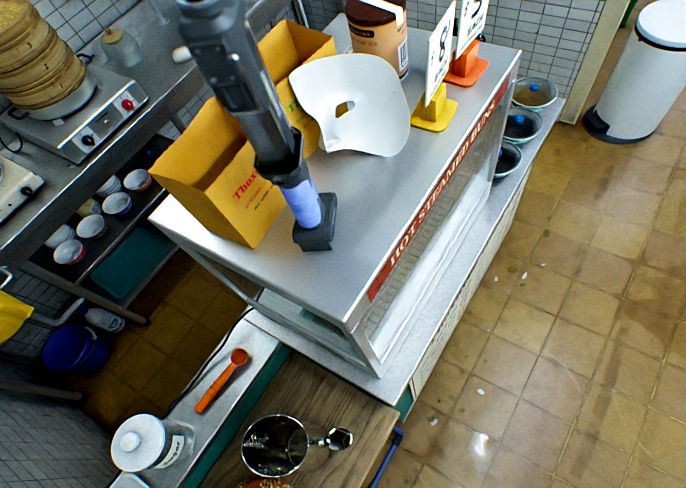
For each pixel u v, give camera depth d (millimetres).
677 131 2132
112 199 1767
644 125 2044
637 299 1761
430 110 622
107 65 1723
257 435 834
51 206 1394
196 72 1645
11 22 1174
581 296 1804
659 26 1690
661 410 1554
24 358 1947
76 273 1650
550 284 1850
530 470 1527
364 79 582
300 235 538
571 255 1900
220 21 276
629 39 1821
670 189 1982
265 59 600
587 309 1773
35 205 1389
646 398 1580
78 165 1452
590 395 1615
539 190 2091
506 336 1772
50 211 1398
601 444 1532
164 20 1806
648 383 1603
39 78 1283
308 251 569
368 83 586
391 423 1004
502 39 2039
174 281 2169
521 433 1589
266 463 845
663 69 1758
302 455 999
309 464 845
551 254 1917
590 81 1999
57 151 1409
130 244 2050
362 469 966
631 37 1801
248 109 336
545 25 1875
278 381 1096
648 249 1858
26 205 1396
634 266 1831
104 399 1916
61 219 1462
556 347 1719
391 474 1591
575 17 1781
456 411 1661
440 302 988
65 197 1420
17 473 1183
